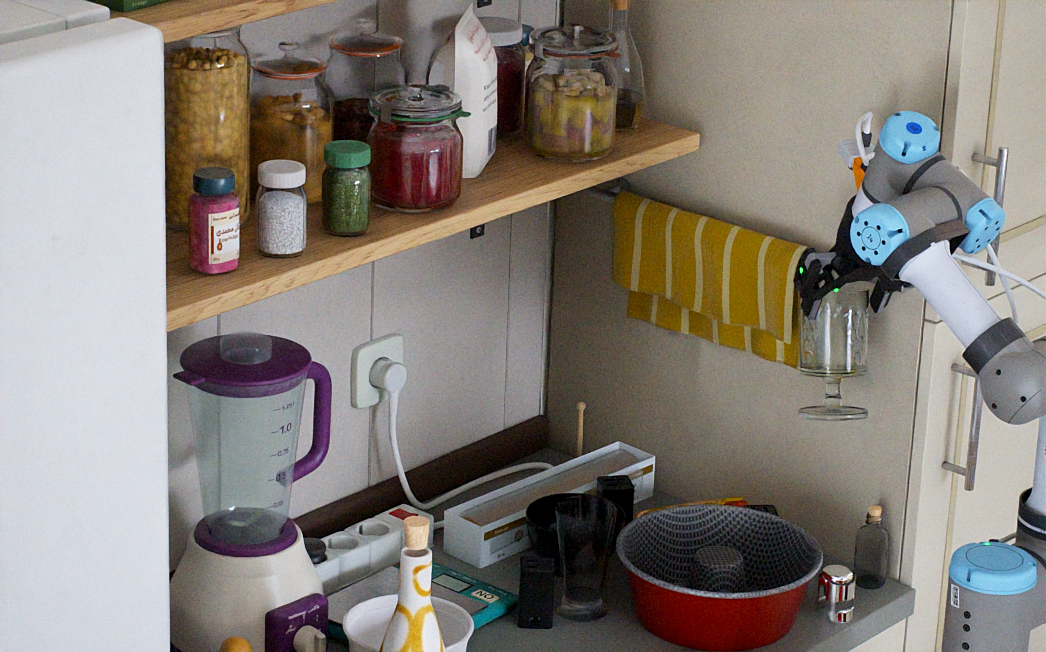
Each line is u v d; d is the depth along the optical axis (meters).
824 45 3.332
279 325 3.354
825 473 3.497
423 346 3.567
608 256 3.641
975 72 3.243
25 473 2.164
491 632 3.302
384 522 3.469
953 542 3.506
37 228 2.106
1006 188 3.369
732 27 3.415
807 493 3.524
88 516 2.227
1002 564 2.970
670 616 3.267
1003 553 2.995
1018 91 3.329
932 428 3.389
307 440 3.447
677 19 3.467
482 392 3.684
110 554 2.258
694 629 3.261
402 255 3.490
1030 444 3.592
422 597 2.929
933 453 3.407
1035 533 3.034
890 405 3.404
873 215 2.962
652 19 3.493
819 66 3.345
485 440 3.701
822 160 3.377
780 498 3.555
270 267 2.977
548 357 3.771
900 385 3.387
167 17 2.755
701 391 3.596
